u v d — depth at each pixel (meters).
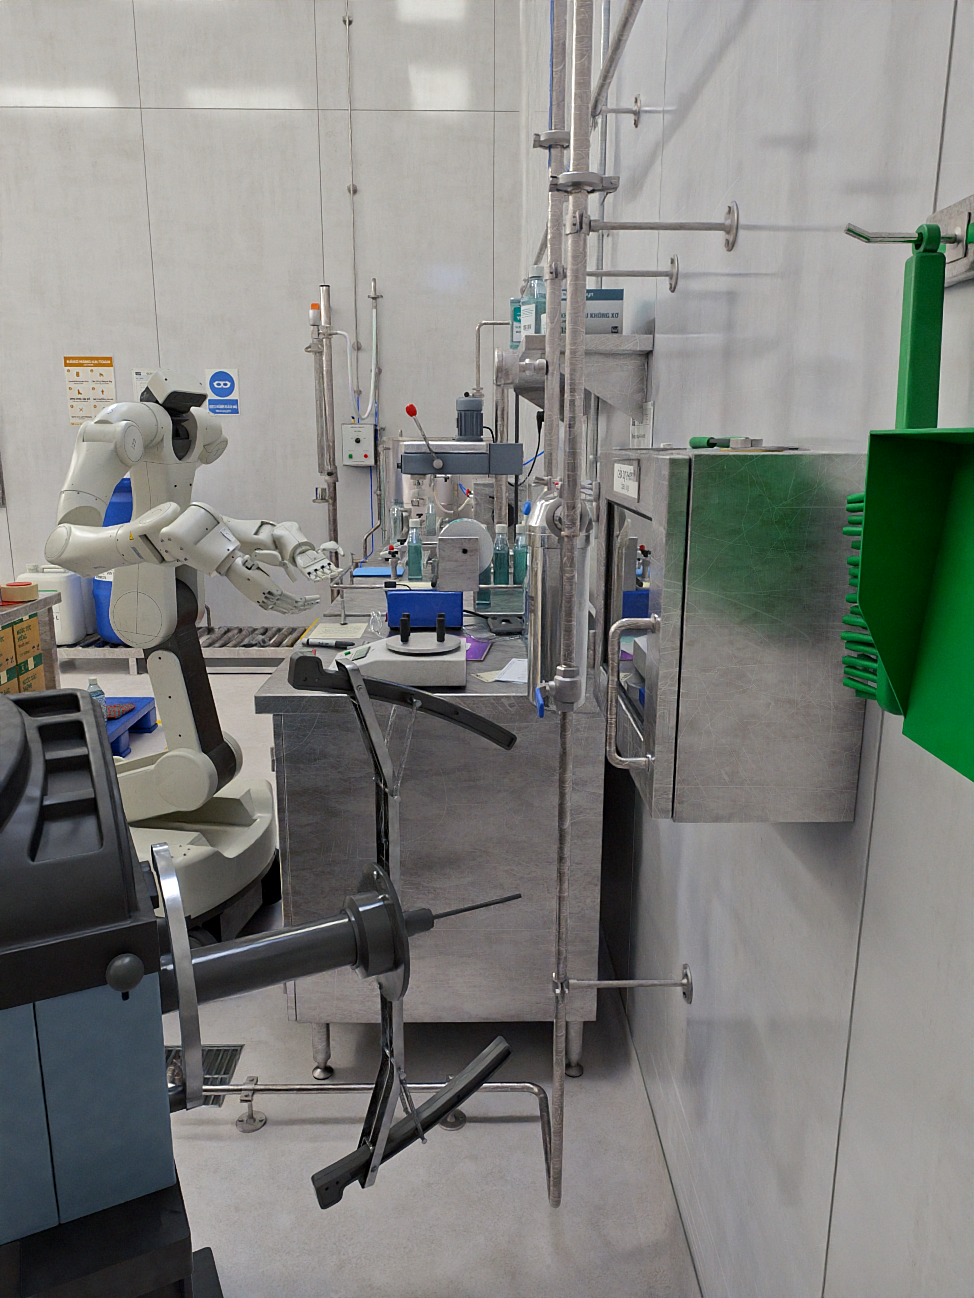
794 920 0.949
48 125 5.331
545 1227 1.565
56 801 1.002
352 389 5.183
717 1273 1.249
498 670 1.888
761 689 0.770
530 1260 1.502
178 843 2.180
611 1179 1.667
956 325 0.630
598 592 1.128
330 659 1.978
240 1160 1.709
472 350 5.652
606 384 1.753
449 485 5.007
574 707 1.301
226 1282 1.461
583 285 1.177
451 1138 1.764
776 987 1.005
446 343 5.640
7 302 5.543
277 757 1.745
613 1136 1.770
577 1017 1.879
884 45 0.739
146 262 5.506
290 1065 1.968
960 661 0.539
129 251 5.491
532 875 1.806
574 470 1.226
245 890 2.295
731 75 1.173
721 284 1.222
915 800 0.690
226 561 1.612
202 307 5.569
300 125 5.354
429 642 1.790
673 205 1.510
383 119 5.355
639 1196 1.627
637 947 1.849
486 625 2.345
